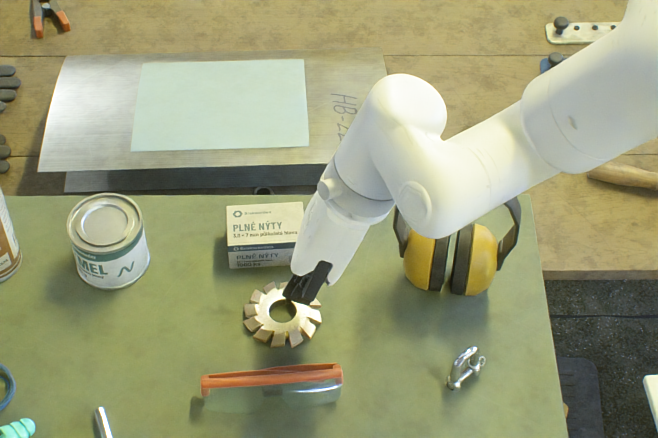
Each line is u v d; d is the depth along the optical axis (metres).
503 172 1.029
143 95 1.629
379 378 1.277
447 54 1.881
